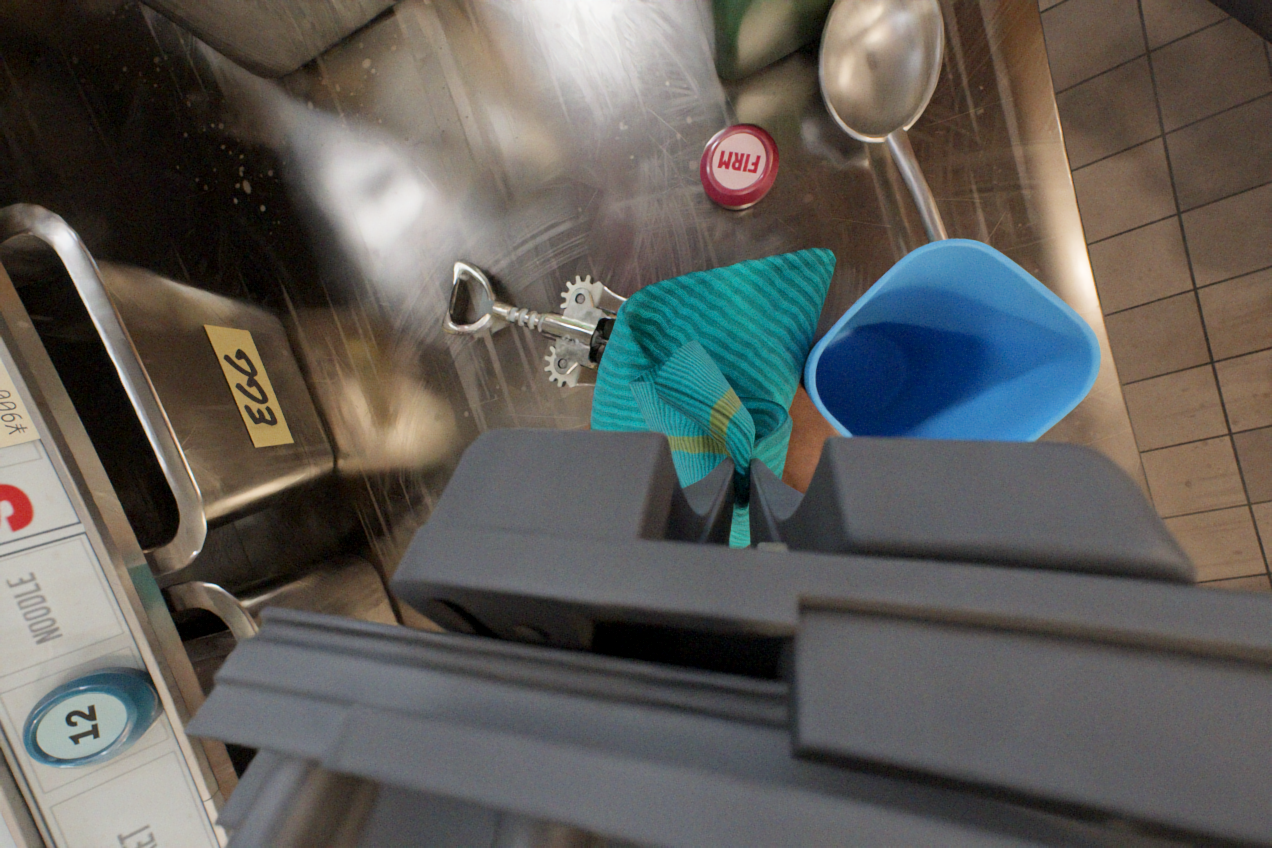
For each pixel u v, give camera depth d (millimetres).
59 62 303
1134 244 905
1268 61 832
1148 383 933
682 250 236
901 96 202
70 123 309
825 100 196
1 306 195
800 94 214
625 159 236
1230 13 831
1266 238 867
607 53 230
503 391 271
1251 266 876
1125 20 863
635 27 225
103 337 199
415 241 268
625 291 246
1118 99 880
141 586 206
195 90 285
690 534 61
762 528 92
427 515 296
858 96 207
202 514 204
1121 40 868
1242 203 866
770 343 201
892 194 212
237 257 298
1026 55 195
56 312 253
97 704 191
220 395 237
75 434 201
